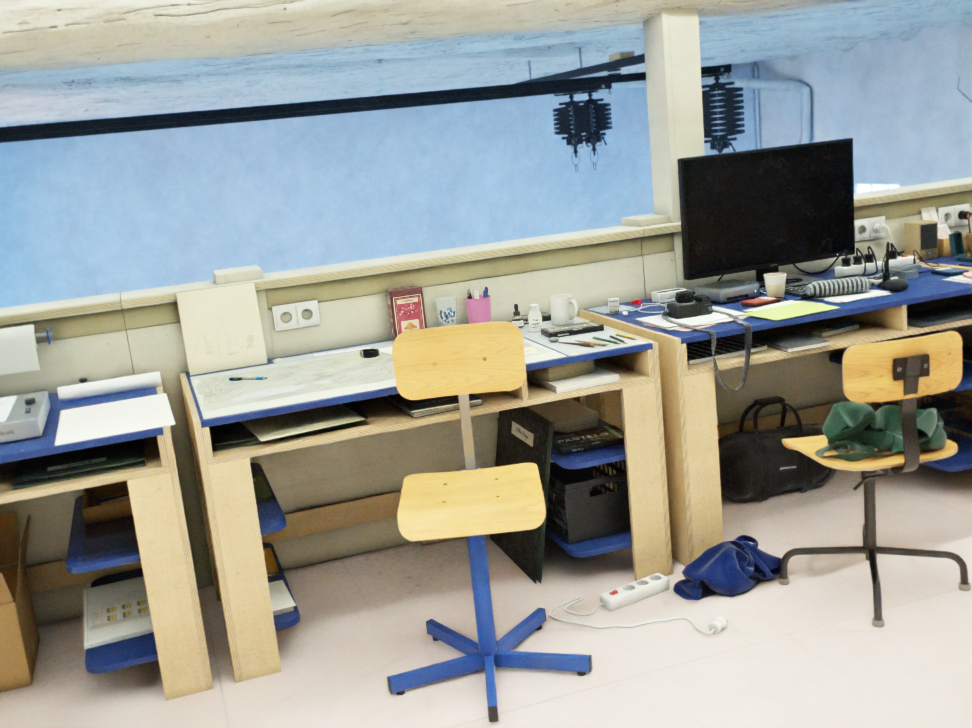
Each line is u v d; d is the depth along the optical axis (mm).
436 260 3657
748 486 3820
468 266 3725
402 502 2704
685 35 3831
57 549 3435
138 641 2966
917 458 2828
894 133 12046
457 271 3715
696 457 3298
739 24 7377
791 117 13806
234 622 2908
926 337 2771
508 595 3313
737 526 3677
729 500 3928
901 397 2791
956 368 2829
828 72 12965
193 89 8256
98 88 7101
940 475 3972
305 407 2866
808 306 3458
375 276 3623
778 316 3349
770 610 3045
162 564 2816
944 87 11231
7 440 2755
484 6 3552
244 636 2924
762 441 3850
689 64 3856
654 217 3949
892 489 3879
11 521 3287
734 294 3689
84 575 3454
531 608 3208
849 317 3717
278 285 3497
